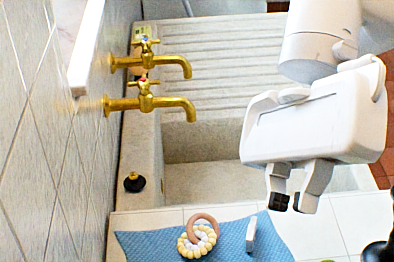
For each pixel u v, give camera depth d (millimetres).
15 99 513
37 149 580
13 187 488
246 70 1653
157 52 1695
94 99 976
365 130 390
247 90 1608
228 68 1660
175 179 1589
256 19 1779
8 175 477
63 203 680
